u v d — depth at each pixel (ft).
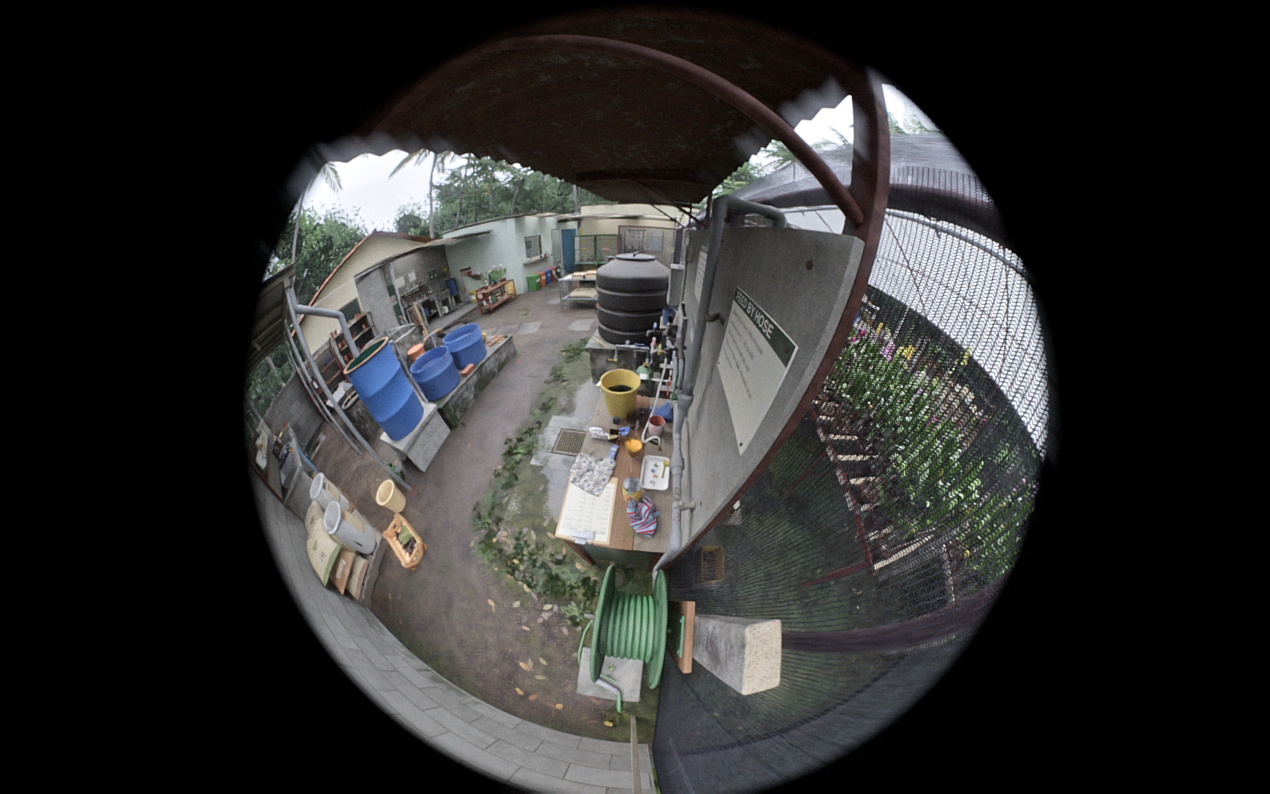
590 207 18.032
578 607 3.674
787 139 0.213
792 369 0.696
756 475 1.030
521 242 17.688
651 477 3.390
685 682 1.407
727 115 0.626
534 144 0.970
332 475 3.433
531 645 2.743
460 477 5.633
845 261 0.375
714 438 1.625
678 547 1.635
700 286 2.631
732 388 1.313
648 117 0.755
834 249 0.406
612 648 1.252
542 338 12.518
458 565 3.700
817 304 0.534
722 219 1.116
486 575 3.755
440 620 2.372
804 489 0.924
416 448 5.136
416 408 5.224
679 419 2.381
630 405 4.078
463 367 8.058
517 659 2.367
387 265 9.199
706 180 2.128
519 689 1.736
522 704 1.413
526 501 5.494
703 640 0.987
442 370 6.326
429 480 5.264
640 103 0.568
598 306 7.989
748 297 1.091
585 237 20.446
